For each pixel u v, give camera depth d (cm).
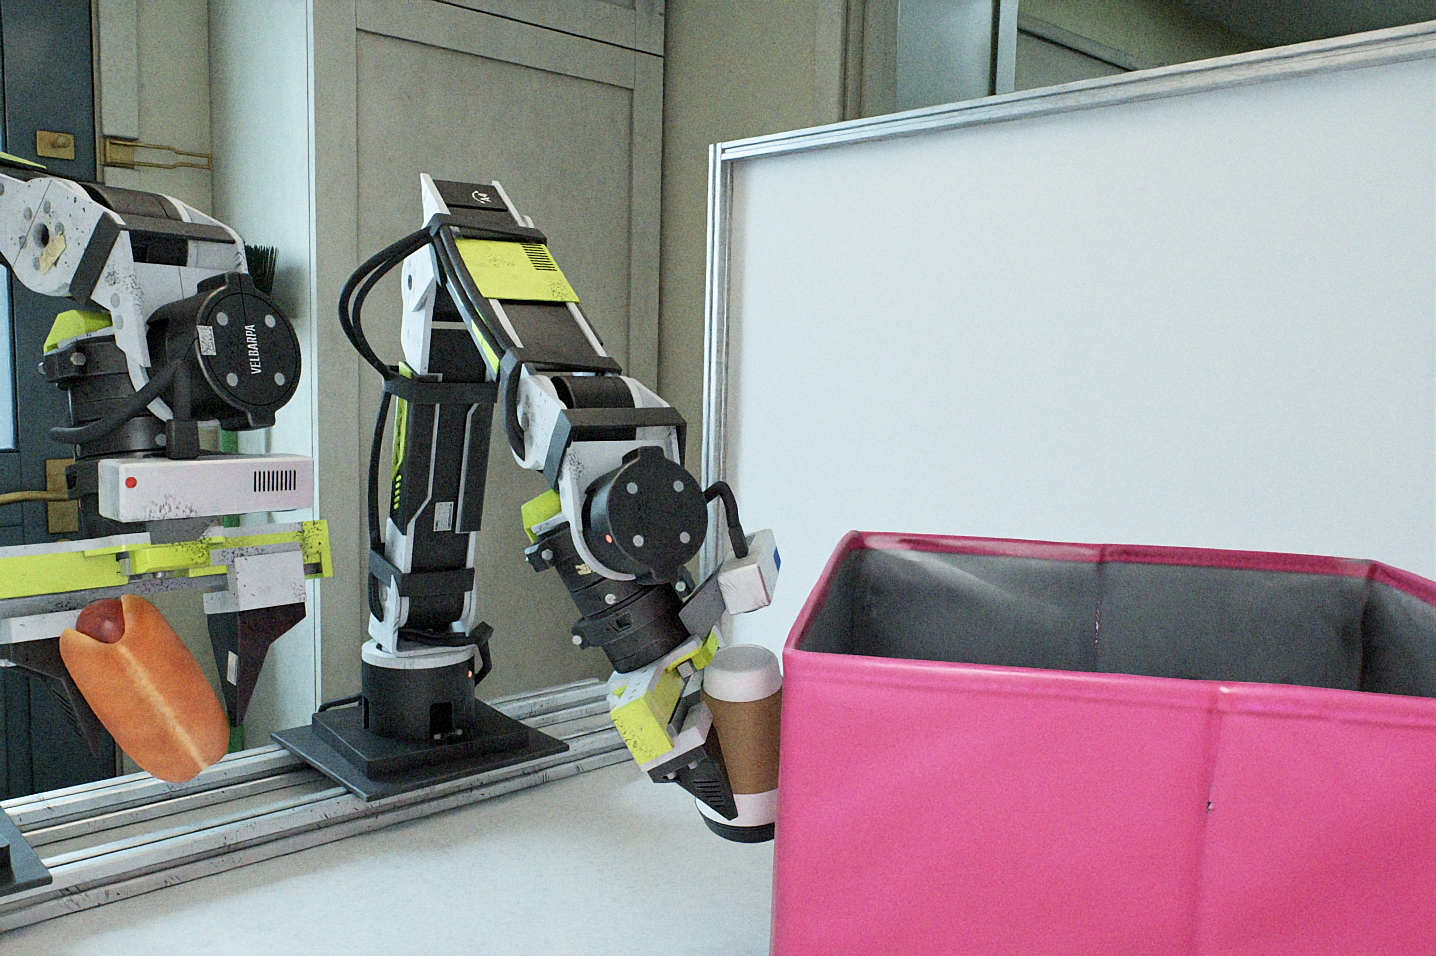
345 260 157.4
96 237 53.2
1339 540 83.9
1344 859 35.3
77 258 54.2
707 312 129.7
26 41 162.2
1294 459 85.9
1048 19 330.4
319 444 157.5
